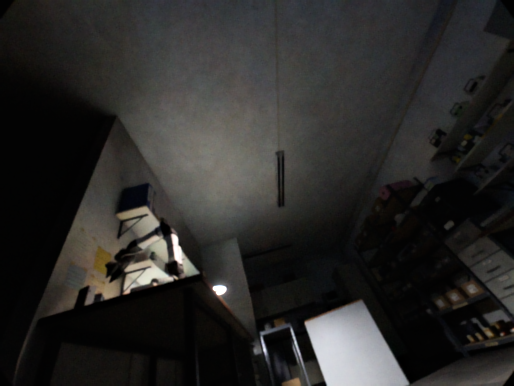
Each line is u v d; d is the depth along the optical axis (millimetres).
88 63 1825
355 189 4251
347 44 2232
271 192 3685
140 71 1959
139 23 1722
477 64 1987
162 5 1679
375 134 3285
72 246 1211
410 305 3754
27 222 2879
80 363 1077
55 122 2089
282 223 4501
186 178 3011
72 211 1321
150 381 1524
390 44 2341
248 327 3342
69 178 2561
